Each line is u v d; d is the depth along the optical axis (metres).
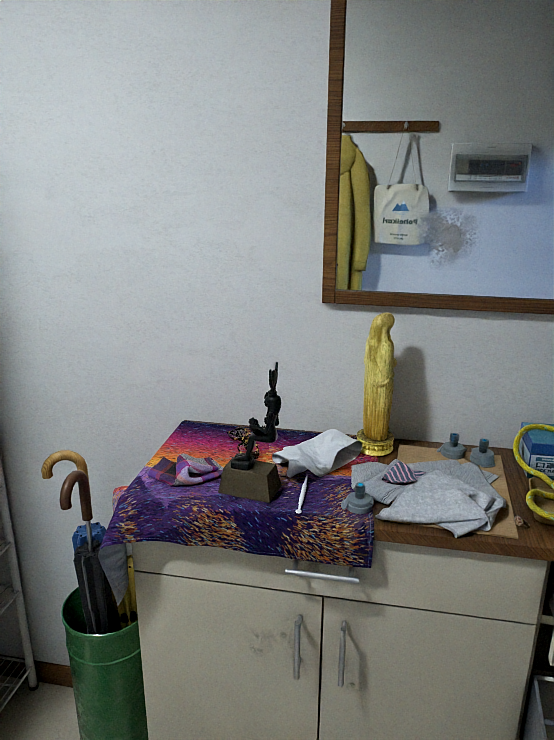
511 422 1.316
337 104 1.160
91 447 1.545
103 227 1.348
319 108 1.185
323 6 1.127
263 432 1.078
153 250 1.343
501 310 1.226
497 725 1.135
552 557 0.991
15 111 1.301
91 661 1.409
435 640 1.100
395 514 1.044
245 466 1.113
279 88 1.187
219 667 1.220
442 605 1.073
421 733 1.176
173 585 1.174
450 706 1.142
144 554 1.163
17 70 1.272
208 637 1.200
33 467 1.600
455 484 1.148
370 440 1.283
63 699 1.796
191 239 1.319
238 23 1.163
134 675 1.458
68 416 1.527
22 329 1.471
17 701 1.788
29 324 1.463
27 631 1.761
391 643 1.121
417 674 1.132
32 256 1.404
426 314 1.275
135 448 1.520
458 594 1.060
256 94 1.198
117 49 1.221
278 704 1.222
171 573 1.165
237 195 1.269
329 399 1.379
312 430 1.412
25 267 1.416
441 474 1.181
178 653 1.228
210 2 1.161
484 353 1.278
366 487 1.122
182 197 1.293
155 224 1.323
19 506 1.652
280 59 1.170
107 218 1.340
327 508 1.093
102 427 1.519
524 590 1.033
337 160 1.193
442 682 1.127
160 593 1.186
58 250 1.386
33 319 1.457
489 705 1.124
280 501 1.113
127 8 1.192
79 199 1.338
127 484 1.561
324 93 1.175
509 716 1.123
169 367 1.429
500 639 1.073
